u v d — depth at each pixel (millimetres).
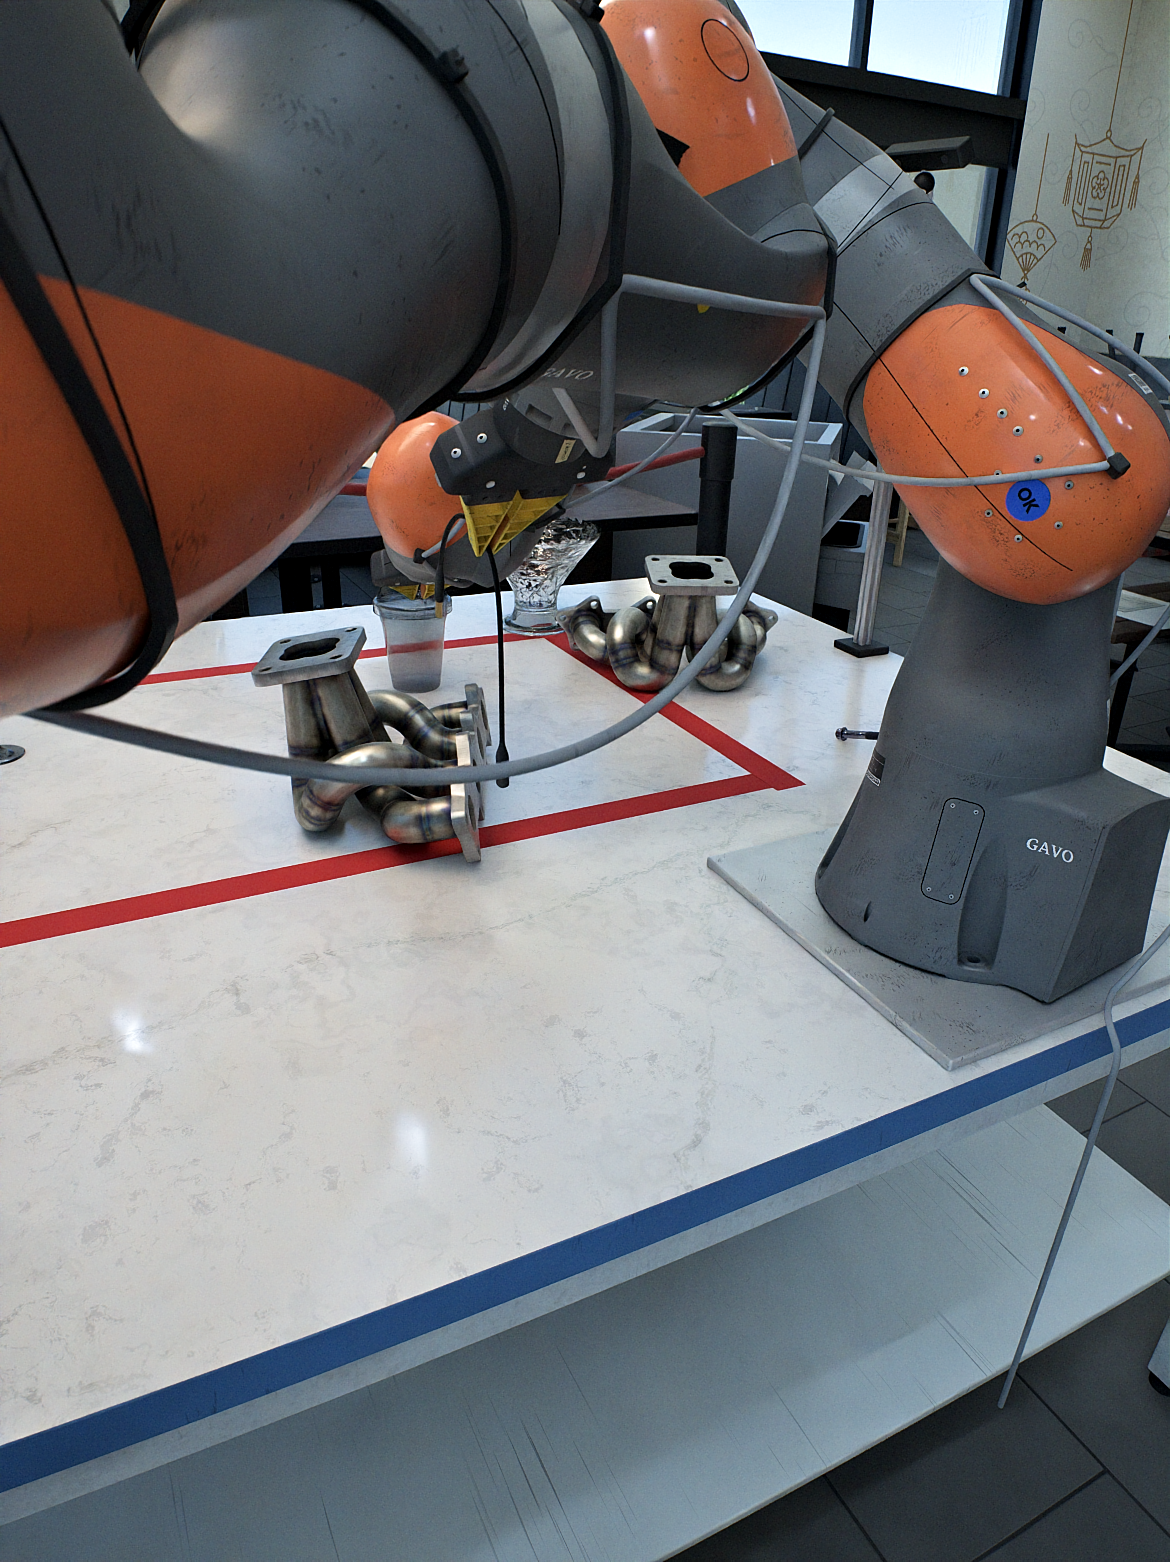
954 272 651
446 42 254
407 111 242
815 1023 742
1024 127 6010
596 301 325
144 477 177
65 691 199
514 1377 1029
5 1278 526
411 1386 1017
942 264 654
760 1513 1126
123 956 791
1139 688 3745
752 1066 698
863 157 671
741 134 425
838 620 3102
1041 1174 1295
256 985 764
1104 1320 1358
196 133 219
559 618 1463
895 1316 1104
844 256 671
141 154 170
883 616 4516
